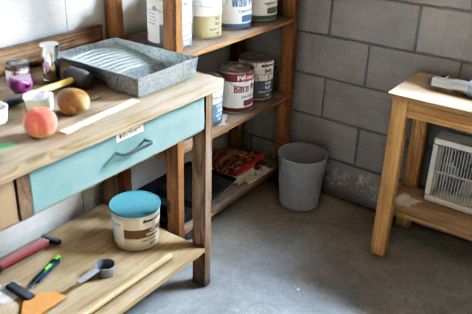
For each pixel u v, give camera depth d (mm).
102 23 2344
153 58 2152
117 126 1691
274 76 3055
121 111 1765
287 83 2964
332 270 2529
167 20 2158
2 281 2101
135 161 1849
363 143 2887
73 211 2493
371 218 2912
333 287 2427
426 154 2719
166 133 1937
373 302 2351
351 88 2826
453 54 2500
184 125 2004
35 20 2089
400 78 2669
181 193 2452
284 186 2930
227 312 2274
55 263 2183
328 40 2812
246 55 2914
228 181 2848
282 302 2335
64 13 2182
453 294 2409
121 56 2123
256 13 2721
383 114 2776
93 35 2293
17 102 1770
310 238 2741
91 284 2101
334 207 2996
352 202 3043
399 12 2572
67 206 2457
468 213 2549
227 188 2892
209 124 2115
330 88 2891
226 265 2539
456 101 2271
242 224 2831
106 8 2317
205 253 2333
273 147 3212
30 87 1855
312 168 2841
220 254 2609
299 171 2844
